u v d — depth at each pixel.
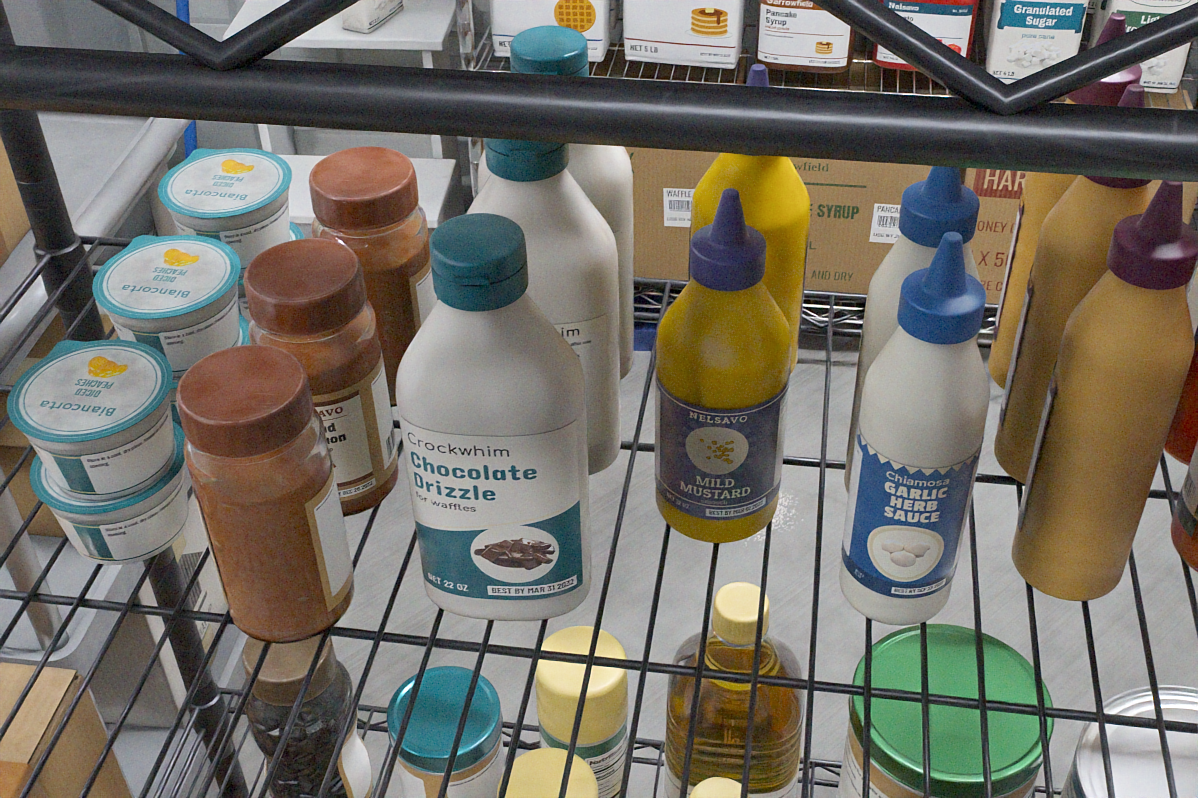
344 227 0.700
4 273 1.282
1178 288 0.556
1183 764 0.933
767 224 0.705
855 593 0.647
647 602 2.116
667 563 2.176
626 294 0.750
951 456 0.577
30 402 0.644
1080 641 2.040
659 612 2.100
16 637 1.402
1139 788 0.920
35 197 0.876
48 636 1.350
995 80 0.118
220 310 0.714
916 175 2.257
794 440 2.388
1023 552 0.658
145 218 2.899
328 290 0.631
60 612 1.426
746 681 0.633
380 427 0.689
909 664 0.915
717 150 0.125
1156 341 0.561
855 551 0.632
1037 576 0.655
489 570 0.629
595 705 0.946
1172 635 2.044
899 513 0.599
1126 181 0.604
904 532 0.605
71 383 0.654
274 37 0.125
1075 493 0.614
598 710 0.950
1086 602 0.657
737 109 0.122
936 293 0.546
